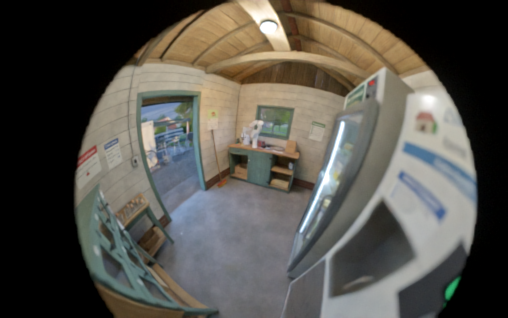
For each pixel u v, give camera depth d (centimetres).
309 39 44.2
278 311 80.5
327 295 34.9
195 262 106.0
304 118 203.6
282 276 116.9
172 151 465.1
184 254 108.6
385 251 31.5
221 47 47.7
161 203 117.2
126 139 35.7
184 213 163.1
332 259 47.3
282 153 216.8
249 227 171.4
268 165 234.1
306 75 141.1
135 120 36.6
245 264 122.7
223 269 110.6
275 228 178.1
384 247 33.2
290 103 191.0
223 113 186.2
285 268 126.2
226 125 214.3
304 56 59.9
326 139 216.1
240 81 173.5
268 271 120.3
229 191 237.4
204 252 121.2
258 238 158.1
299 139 234.1
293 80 155.7
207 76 94.3
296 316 47.3
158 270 64.8
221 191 232.8
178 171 280.7
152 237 83.0
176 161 346.1
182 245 117.5
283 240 161.7
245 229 166.9
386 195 24.5
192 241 128.0
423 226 8.9
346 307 20.5
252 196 235.8
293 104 190.8
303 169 272.3
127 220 44.1
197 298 71.3
